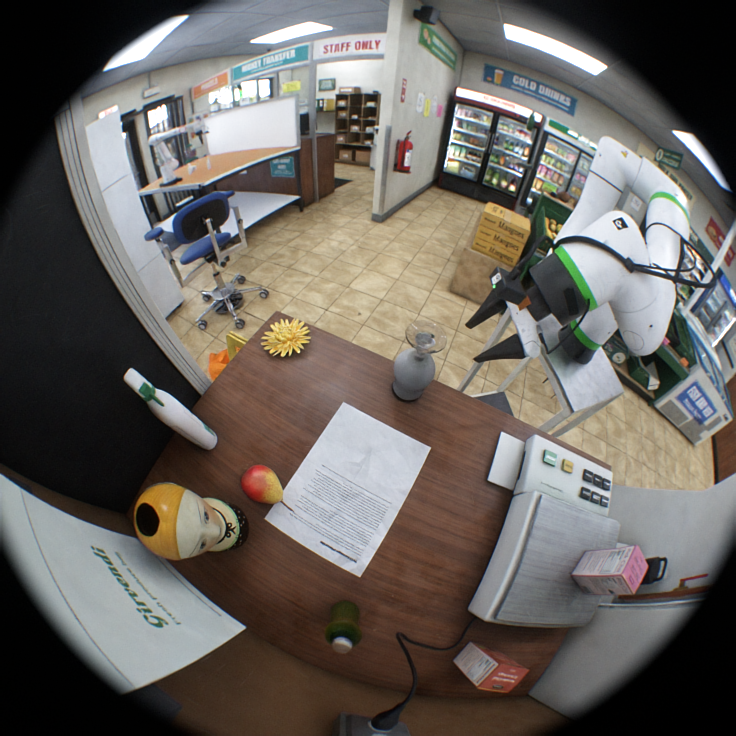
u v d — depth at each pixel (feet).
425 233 8.687
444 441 1.743
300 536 1.360
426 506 1.502
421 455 1.684
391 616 1.101
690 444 4.294
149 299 1.075
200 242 4.515
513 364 5.682
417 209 9.968
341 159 14.214
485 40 3.164
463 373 5.459
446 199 11.186
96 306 0.782
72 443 0.765
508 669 0.549
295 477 1.560
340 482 1.565
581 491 1.348
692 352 3.271
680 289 7.149
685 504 0.788
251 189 9.748
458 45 4.514
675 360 3.610
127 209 3.161
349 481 1.572
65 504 0.591
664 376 4.636
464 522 1.442
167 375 1.456
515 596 0.887
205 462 1.542
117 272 0.807
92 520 0.751
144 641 0.194
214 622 0.565
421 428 1.789
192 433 1.343
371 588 1.206
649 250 0.735
